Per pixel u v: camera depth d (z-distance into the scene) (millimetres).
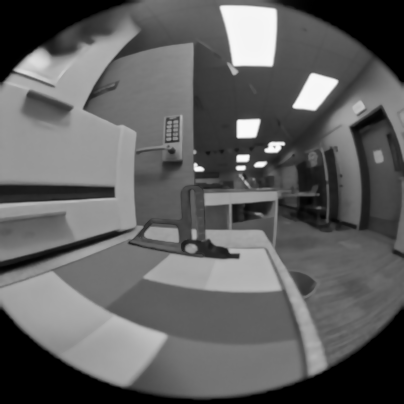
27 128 55
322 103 1662
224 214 1059
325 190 2389
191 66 472
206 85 1729
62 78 213
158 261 129
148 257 138
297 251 1327
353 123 1229
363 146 1295
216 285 88
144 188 498
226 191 1029
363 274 491
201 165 8906
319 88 1252
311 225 2317
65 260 99
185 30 519
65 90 274
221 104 2342
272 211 1306
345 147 1687
